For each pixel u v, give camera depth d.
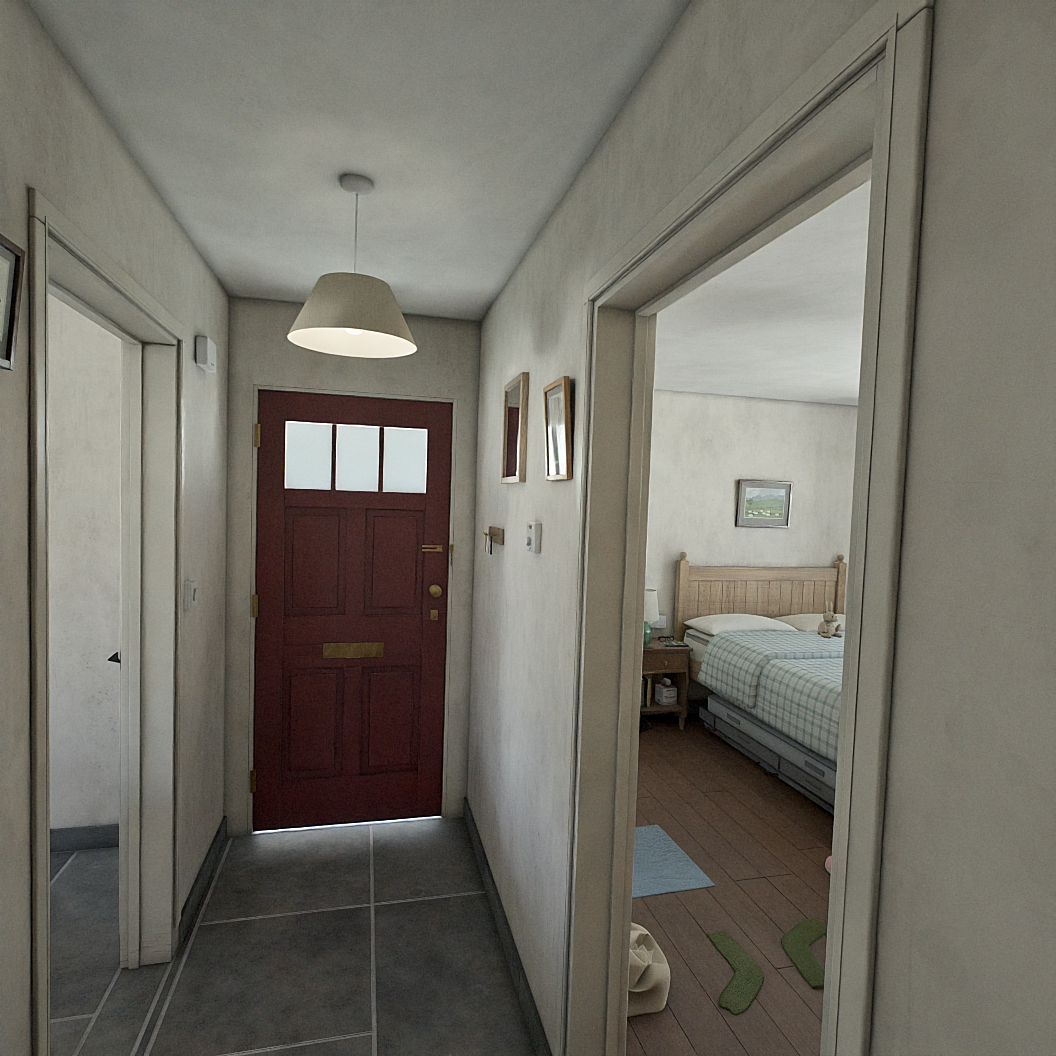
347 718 3.081
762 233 1.058
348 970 2.168
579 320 1.652
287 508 2.977
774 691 3.654
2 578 1.113
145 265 1.785
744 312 2.836
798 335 3.178
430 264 2.383
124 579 2.079
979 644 0.561
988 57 0.565
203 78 1.351
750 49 0.924
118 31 1.220
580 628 1.584
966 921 0.568
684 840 3.086
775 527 5.090
